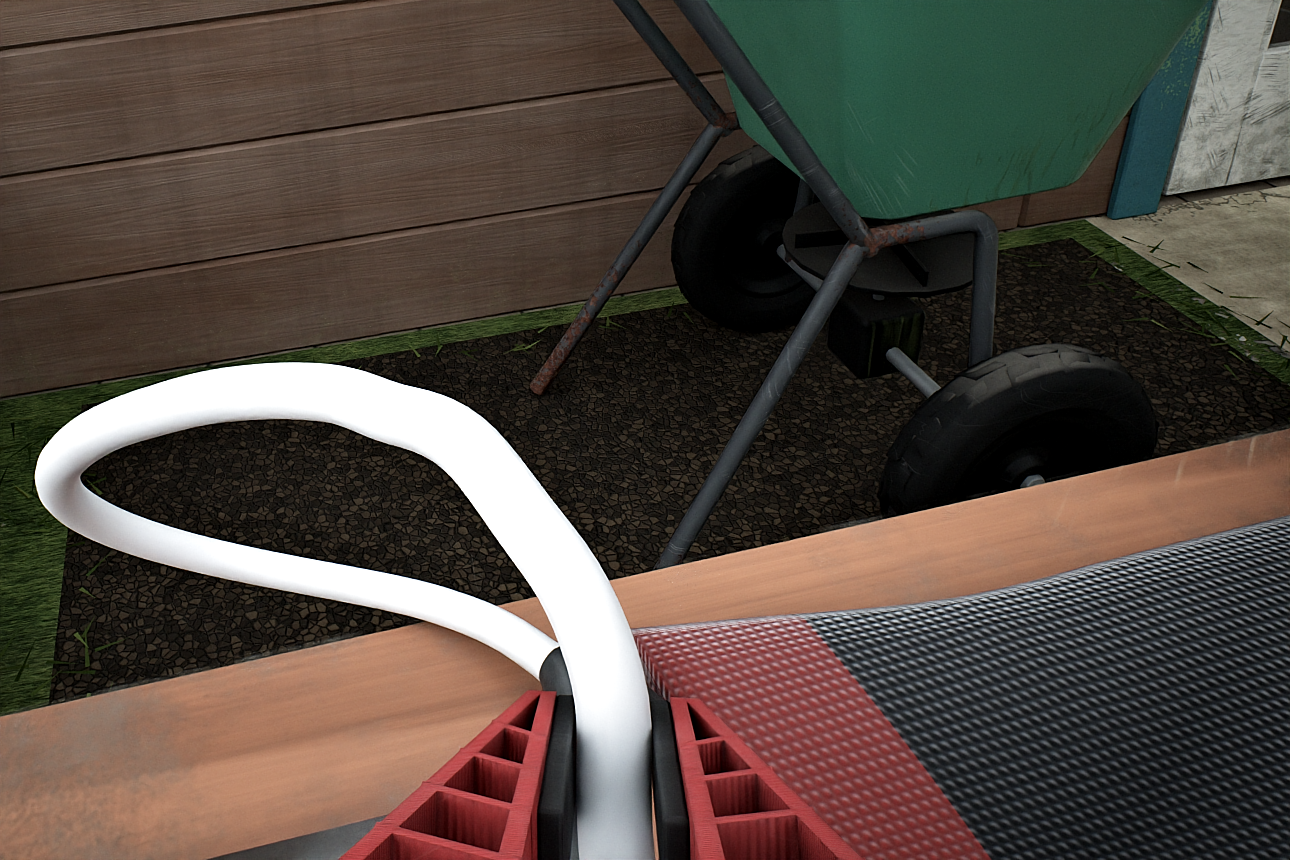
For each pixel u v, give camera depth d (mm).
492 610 222
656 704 118
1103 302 1449
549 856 90
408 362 1464
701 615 231
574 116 1416
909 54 866
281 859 193
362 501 1244
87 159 1335
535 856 88
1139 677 198
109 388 1470
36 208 1353
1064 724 192
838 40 886
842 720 196
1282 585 214
